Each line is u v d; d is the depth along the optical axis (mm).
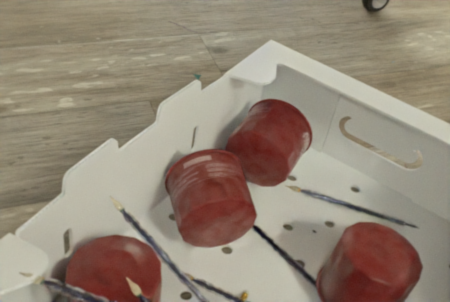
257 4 1233
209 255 718
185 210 673
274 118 782
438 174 794
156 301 596
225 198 664
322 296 676
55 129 858
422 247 779
